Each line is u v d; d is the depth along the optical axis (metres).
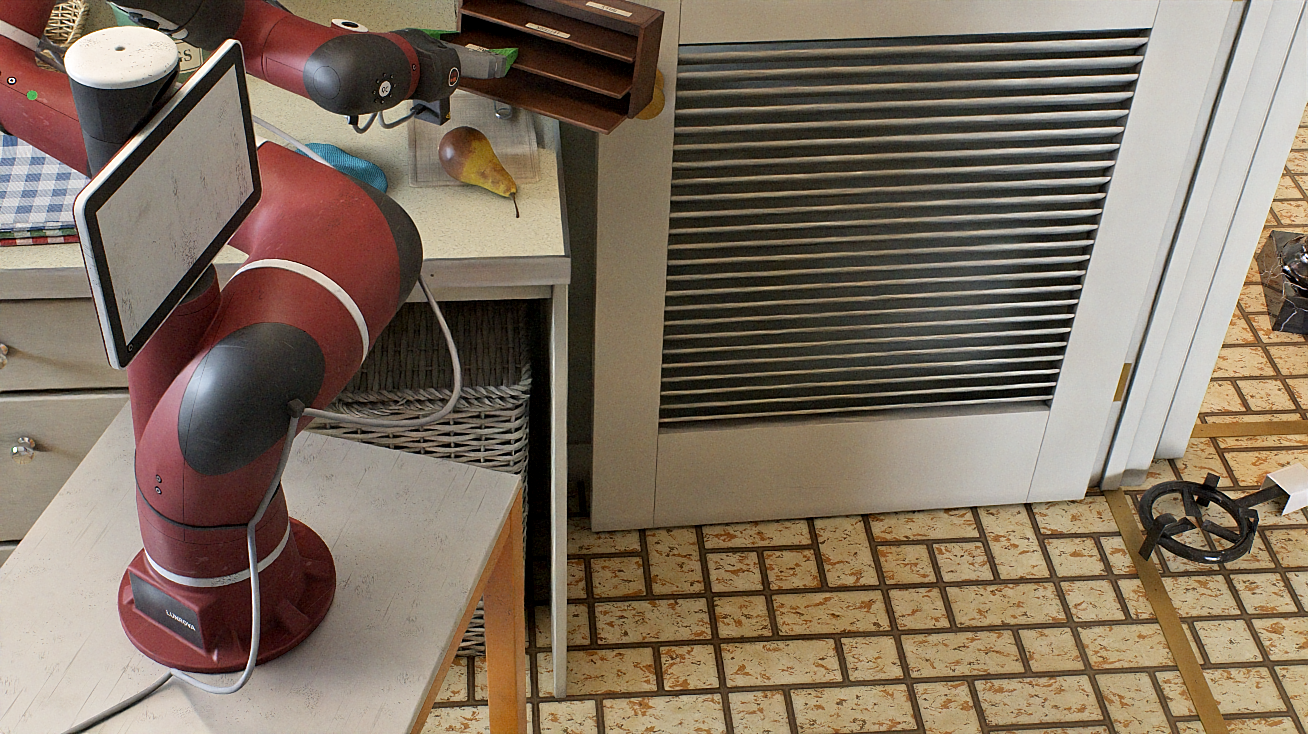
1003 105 2.419
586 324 2.759
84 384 2.077
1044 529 2.937
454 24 2.345
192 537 1.467
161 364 1.378
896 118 2.545
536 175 2.110
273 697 1.529
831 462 2.834
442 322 1.554
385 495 1.734
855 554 2.873
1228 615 2.799
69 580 1.629
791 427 2.766
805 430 2.775
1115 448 2.945
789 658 2.690
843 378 2.894
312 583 1.624
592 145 2.525
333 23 1.891
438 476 1.758
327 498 1.727
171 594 1.529
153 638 1.564
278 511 1.529
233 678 1.544
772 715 2.601
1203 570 2.876
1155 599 2.816
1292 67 2.535
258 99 2.229
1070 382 2.780
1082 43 2.343
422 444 2.326
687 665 2.671
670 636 2.716
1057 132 2.439
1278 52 2.438
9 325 2.006
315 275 1.402
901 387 2.922
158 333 1.357
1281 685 2.688
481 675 2.640
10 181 2.012
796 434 2.778
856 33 2.279
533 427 2.902
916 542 2.901
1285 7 2.388
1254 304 3.464
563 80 2.075
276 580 1.563
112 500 1.714
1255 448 3.122
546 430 2.583
